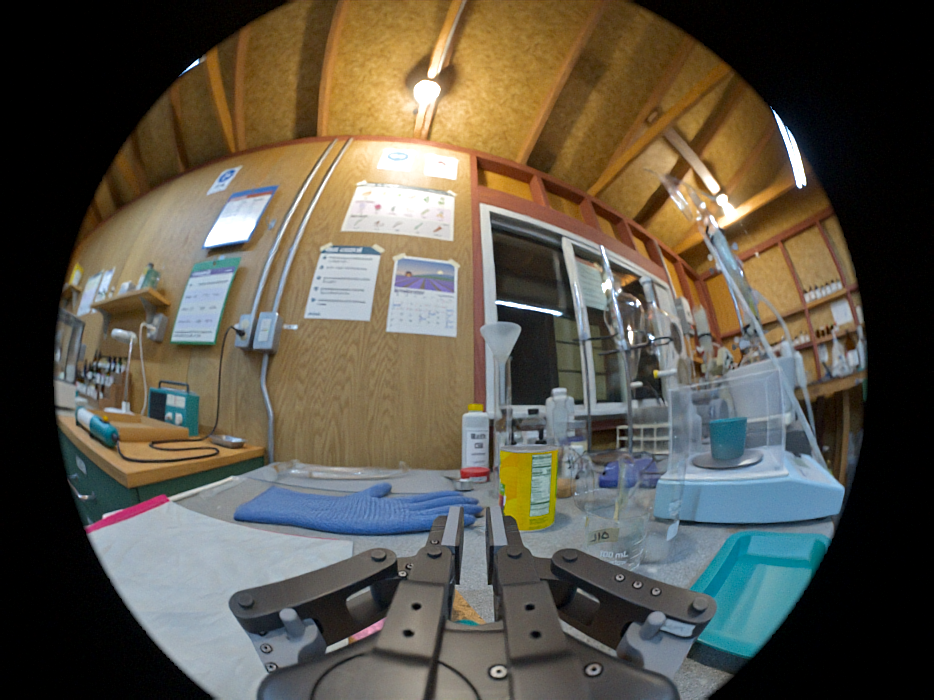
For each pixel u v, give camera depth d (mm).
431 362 742
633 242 1274
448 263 819
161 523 78
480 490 447
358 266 729
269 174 674
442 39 340
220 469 327
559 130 929
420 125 844
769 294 930
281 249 658
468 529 266
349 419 647
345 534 221
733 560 66
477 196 930
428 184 874
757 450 161
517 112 852
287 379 612
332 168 746
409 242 795
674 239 1542
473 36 395
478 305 821
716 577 58
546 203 1058
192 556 73
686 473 194
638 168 1041
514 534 88
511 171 1105
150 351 418
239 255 603
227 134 469
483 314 819
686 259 1723
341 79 539
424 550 71
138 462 118
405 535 242
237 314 583
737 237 1153
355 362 680
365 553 66
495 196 961
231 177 605
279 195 679
